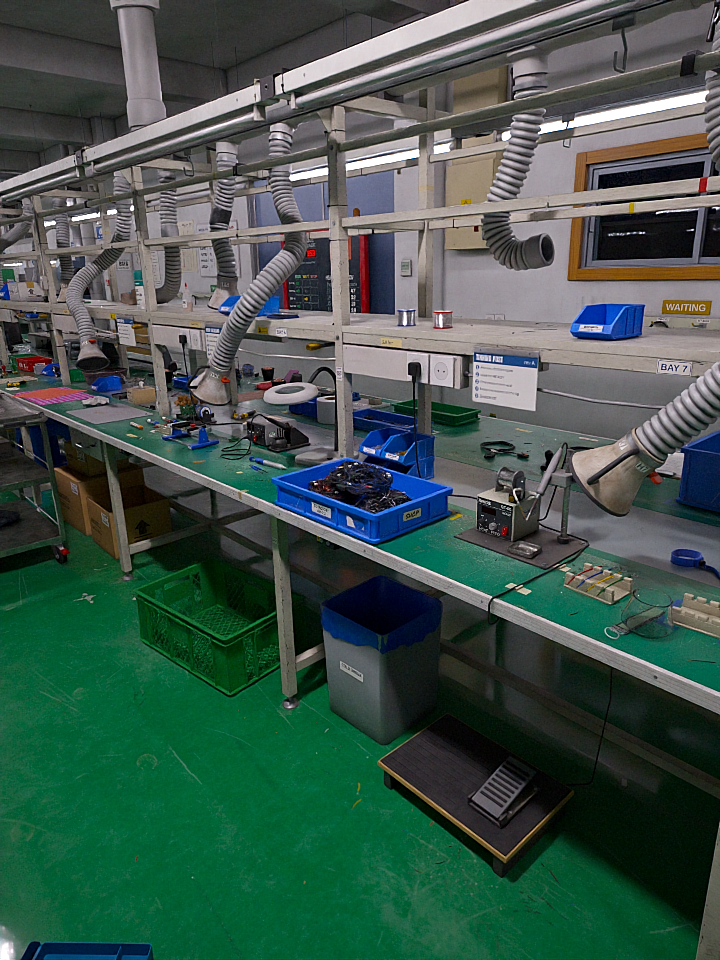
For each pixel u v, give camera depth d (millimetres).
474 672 2487
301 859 1721
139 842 1785
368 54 1493
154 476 4980
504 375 1665
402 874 1671
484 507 1706
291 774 2009
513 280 4751
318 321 2287
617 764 2018
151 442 2761
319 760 2062
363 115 5469
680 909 1568
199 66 6524
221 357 2460
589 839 1760
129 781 1999
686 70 1226
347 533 1762
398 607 2325
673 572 1500
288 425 2606
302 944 1506
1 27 5382
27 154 9873
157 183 8273
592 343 1476
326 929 1539
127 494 3874
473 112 1581
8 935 1547
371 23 4810
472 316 5094
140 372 4717
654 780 1954
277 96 1767
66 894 1644
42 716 2304
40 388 4146
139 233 2991
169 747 2136
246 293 2301
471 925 1540
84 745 2156
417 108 2115
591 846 1739
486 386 1715
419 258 2308
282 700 2353
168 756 2097
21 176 3346
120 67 6042
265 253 7046
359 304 5874
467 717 2241
